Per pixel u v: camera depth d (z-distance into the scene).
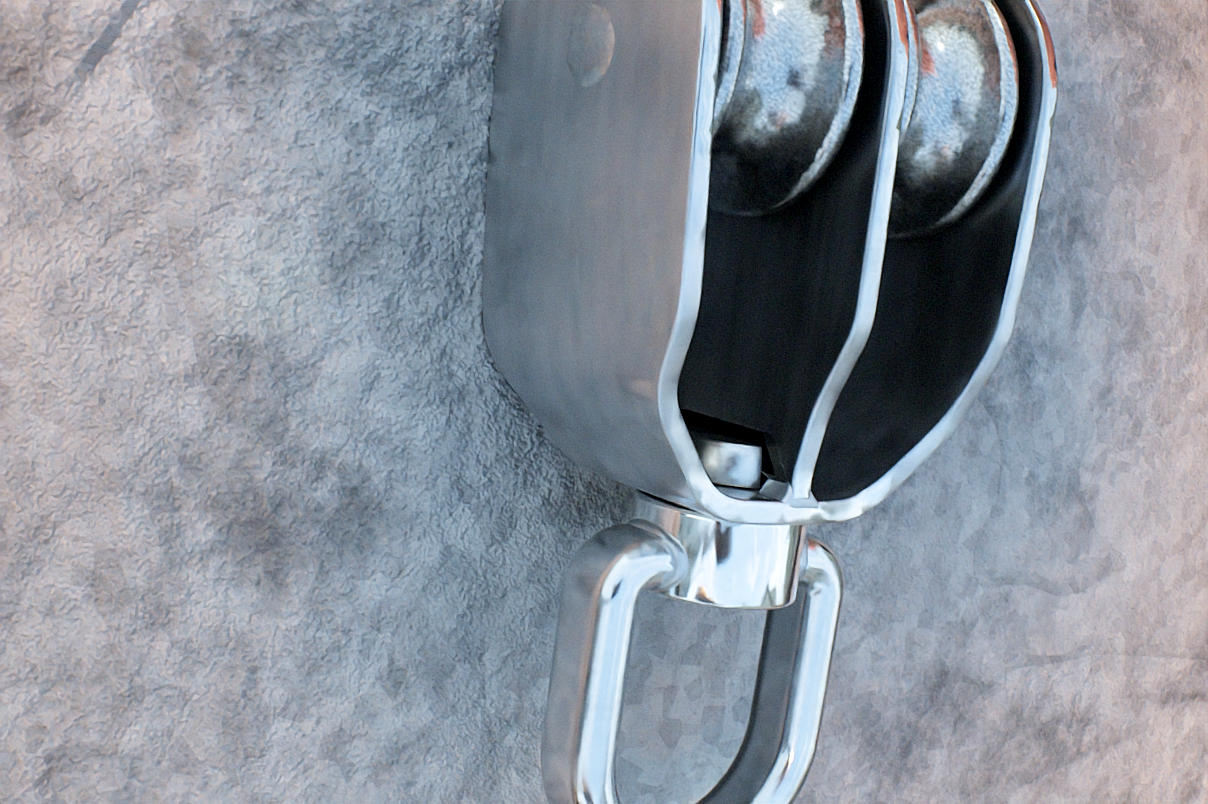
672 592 0.137
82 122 0.122
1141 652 0.207
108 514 0.127
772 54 0.130
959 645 0.186
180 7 0.125
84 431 0.125
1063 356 0.189
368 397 0.139
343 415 0.138
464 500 0.146
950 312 0.145
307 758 0.140
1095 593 0.199
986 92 0.140
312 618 0.139
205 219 0.128
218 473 0.132
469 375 0.144
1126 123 0.190
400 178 0.138
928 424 0.143
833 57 0.129
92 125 0.122
